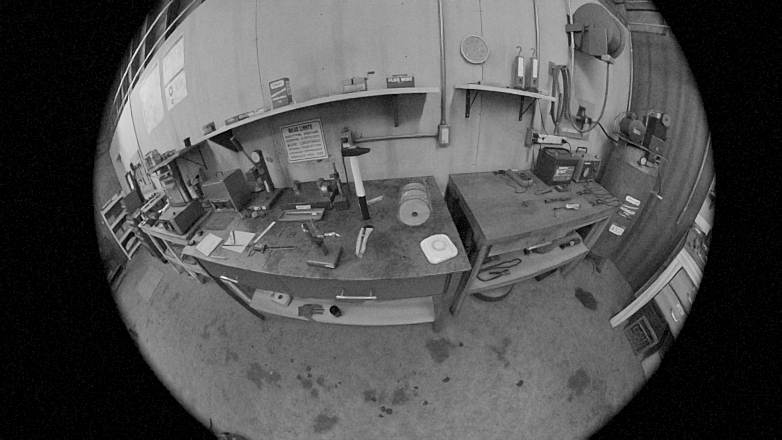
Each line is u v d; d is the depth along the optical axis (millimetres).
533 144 953
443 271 517
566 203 735
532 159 1059
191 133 736
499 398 506
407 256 575
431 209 791
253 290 1192
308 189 902
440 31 666
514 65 747
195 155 830
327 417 437
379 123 904
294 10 525
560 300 982
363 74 766
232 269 570
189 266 863
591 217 644
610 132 937
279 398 461
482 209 766
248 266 504
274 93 639
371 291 597
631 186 651
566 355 583
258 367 610
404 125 918
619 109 809
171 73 426
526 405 396
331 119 870
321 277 504
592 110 834
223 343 648
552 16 538
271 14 504
